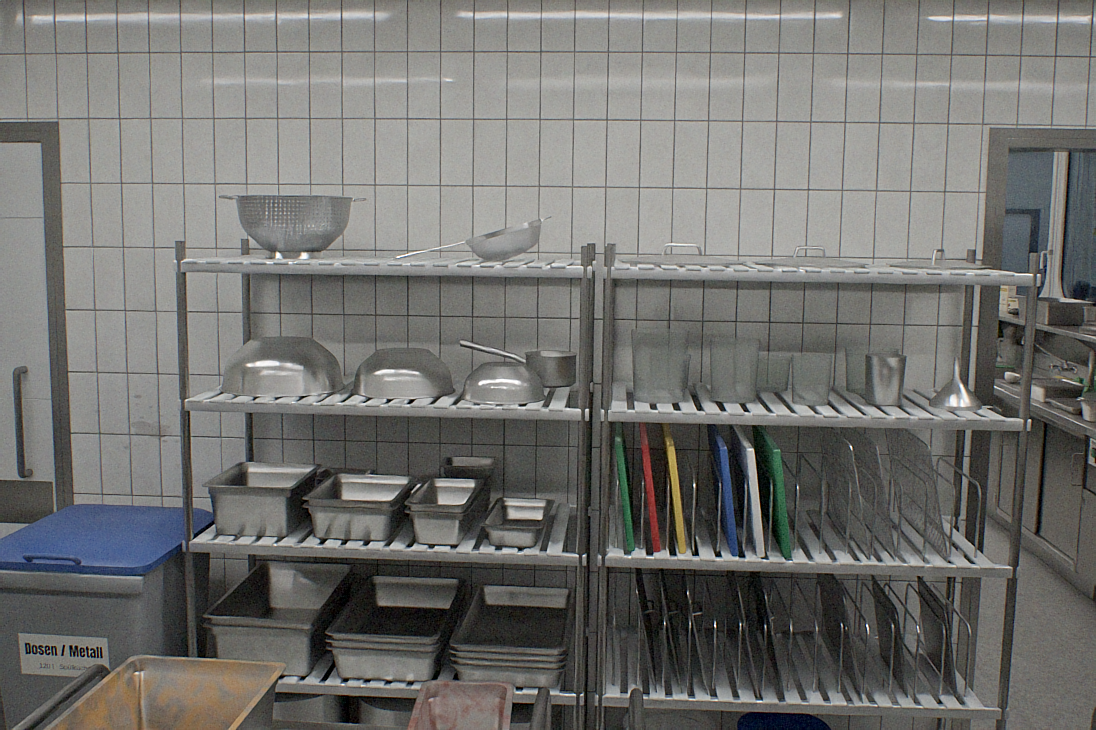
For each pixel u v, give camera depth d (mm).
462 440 3527
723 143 3357
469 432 3522
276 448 3572
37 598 2963
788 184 3359
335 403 2958
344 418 3546
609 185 3396
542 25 3349
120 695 2094
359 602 3381
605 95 3363
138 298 3541
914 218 3346
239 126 3450
